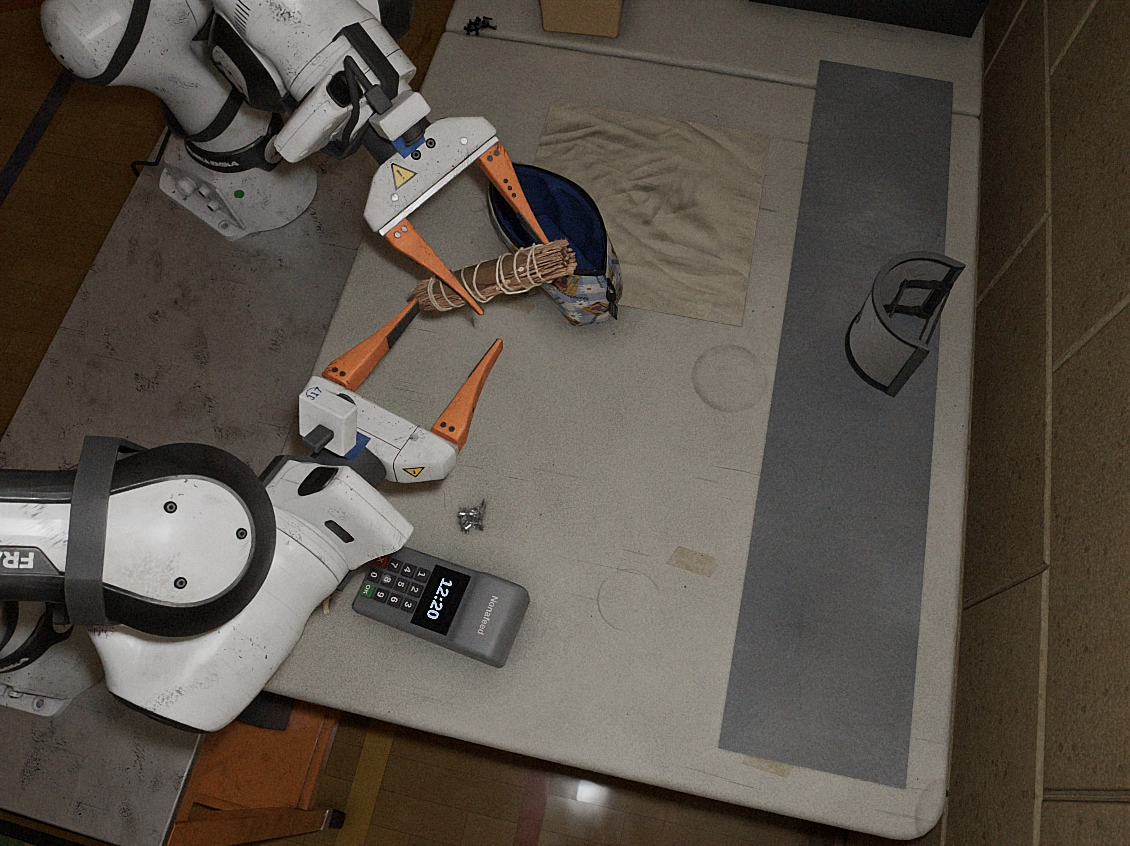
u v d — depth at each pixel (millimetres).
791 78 1165
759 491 935
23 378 1836
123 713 911
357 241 1140
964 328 1011
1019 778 824
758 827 1476
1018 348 1048
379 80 614
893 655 866
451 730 847
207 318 1099
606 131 1131
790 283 1036
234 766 1322
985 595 1010
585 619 887
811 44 1187
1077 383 875
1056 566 843
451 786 1510
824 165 1104
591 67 1176
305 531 549
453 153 666
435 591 864
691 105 1147
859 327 957
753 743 836
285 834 1231
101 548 396
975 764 930
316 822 1366
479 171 1110
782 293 1032
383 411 621
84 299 1113
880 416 967
